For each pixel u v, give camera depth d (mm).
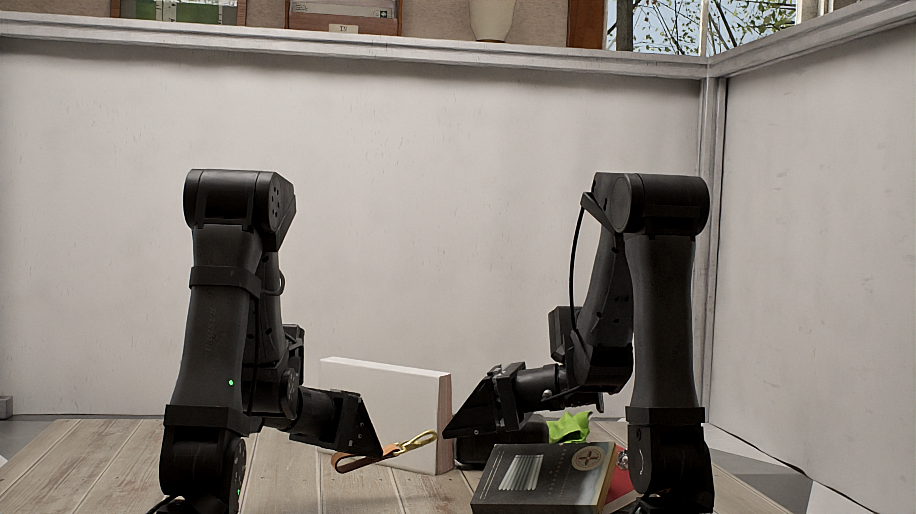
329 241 1843
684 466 948
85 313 1786
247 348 1084
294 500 1317
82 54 1755
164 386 1812
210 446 883
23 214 1752
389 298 1860
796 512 1354
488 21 2274
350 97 1832
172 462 877
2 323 1758
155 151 1781
